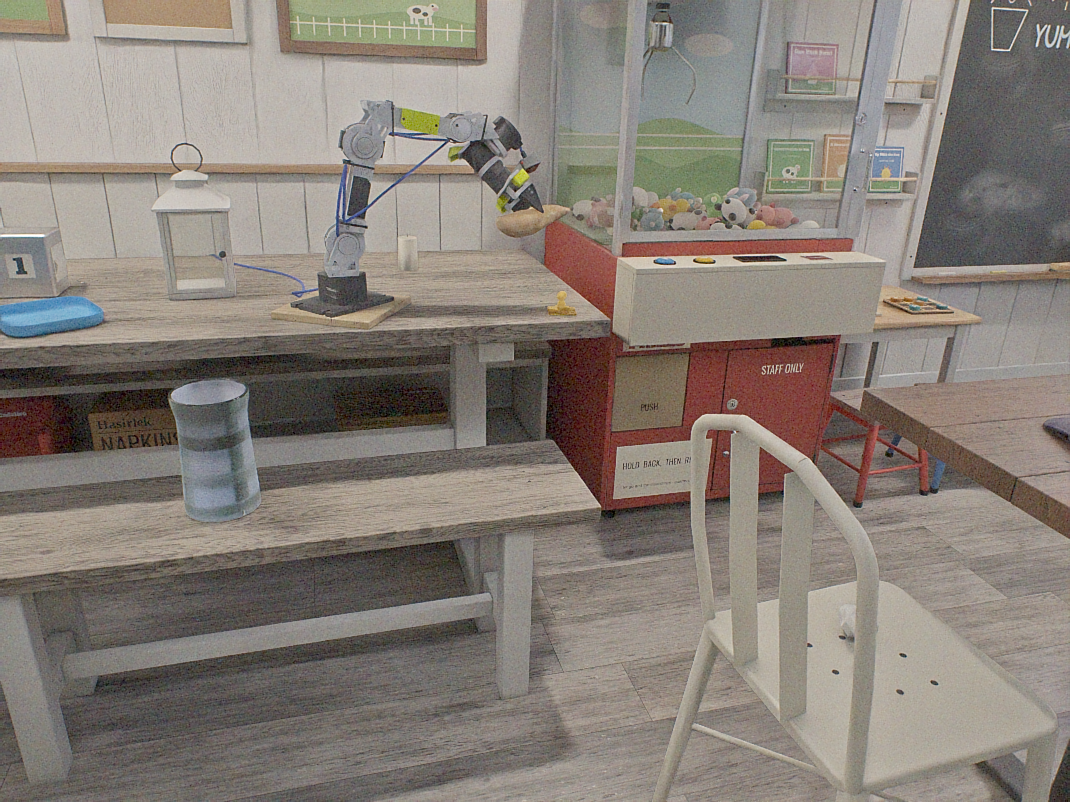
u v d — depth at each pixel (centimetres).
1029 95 305.3
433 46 242.8
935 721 104.0
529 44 251.8
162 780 146.0
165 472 192.6
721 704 168.5
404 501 153.2
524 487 160.0
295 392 273.7
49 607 155.4
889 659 115.1
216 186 238.6
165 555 133.7
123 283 183.8
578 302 181.6
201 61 229.8
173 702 164.0
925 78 291.5
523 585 158.0
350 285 162.9
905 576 215.3
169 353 147.8
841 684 109.9
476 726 160.6
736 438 97.5
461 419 205.5
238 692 167.2
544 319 167.4
